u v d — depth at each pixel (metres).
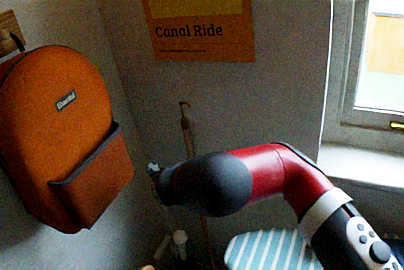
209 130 0.916
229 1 0.638
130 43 0.840
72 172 0.582
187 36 0.741
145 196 1.187
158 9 0.728
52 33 0.684
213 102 0.841
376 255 0.304
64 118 0.526
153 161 0.594
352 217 0.356
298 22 0.603
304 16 0.589
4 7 0.551
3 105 0.438
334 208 0.362
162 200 0.460
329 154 0.833
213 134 0.919
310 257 0.783
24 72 0.451
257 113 0.798
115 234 1.031
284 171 0.416
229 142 0.910
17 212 0.651
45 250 0.740
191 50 0.759
